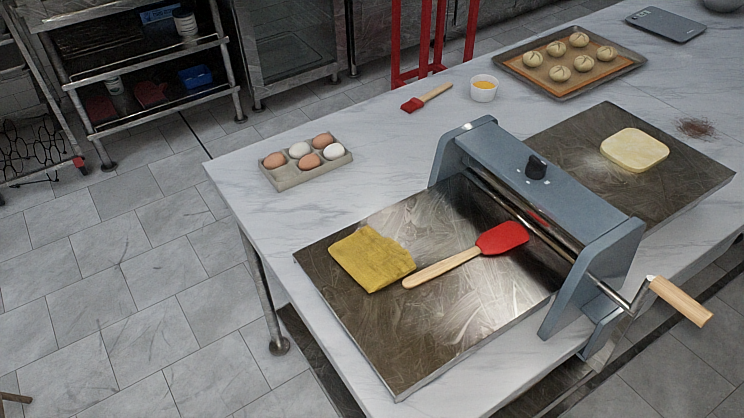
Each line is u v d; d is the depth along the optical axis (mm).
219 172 1312
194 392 1832
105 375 1885
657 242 1120
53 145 2661
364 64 3391
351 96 3130
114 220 2437
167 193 2560
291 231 1165
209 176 1317
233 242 2325
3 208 2509
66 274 2216
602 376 1662
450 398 886
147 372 1890
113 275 2207
